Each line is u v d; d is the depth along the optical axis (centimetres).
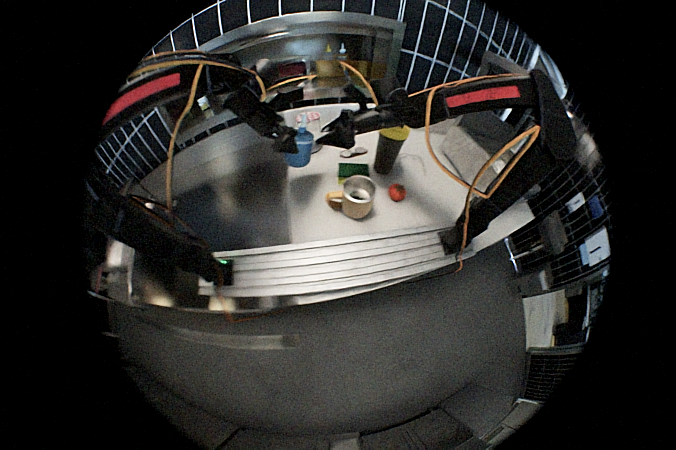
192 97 7.8
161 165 38.7
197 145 44.0
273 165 52.0
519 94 5.8
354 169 46.3
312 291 31.2
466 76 36.5
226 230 40.0
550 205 69.5
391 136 36.0
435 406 64.5
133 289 21.8
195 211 42.2
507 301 109.6
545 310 90.9
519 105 6.9
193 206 43.1
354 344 99.3
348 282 32.4
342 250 35.5
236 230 40.2
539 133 6.6
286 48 47.9
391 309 112.3
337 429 56.5
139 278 25.6
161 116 20.8
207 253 22.2
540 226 77.6
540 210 85.3
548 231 64.2
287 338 100.9
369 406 71.6
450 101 15.3
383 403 72.8
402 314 110.5
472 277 124.2
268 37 22.7
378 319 108.7
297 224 42.1
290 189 47.2
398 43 27.4
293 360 89.8
